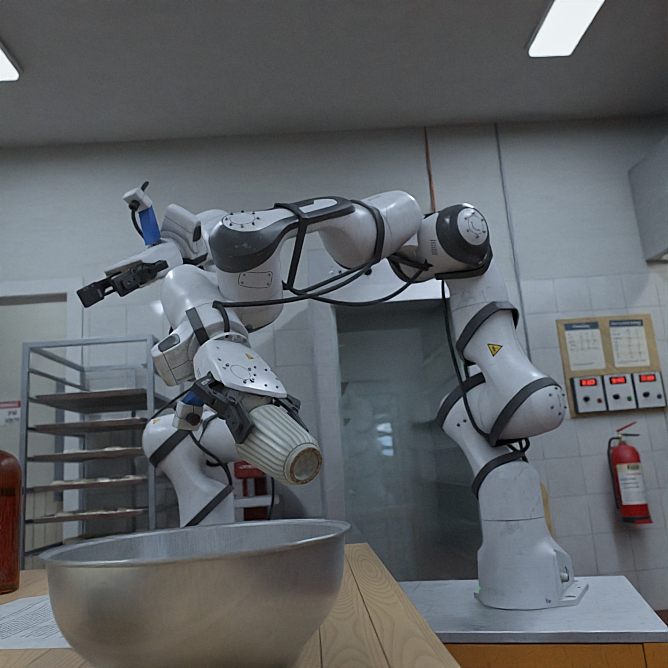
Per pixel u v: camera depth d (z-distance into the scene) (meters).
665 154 3.262
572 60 3.166
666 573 3.176
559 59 3.150
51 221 3.476
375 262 1.018
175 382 0.833
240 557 0.322
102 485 2.482
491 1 2.708
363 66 3.091
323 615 0.367
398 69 3.136
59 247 3.445
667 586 3.162
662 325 3.469
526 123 3.718
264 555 0.328
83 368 3.207
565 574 1.033
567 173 3.655
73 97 3.155
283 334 3.381
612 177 3.659
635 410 3.342
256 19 2.710
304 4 2.643
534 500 1.045
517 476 1.048
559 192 3.626
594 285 3.507
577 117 3.722
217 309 0.831
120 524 3.135
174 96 3.215
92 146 3.585
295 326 3.393
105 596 0.317
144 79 3.058
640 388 3.338
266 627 0.327
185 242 1.075
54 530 4.625
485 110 3.572
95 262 3.433
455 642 0.897
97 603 0.319
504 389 1.052
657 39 3.046
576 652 0.851
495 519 1.048
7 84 3.010
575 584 1.103
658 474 3.286
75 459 2.598
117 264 1.001
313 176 3.592
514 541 1.025
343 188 3.582
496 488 1.053
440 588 1.204
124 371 3.306
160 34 2.755
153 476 2.477
